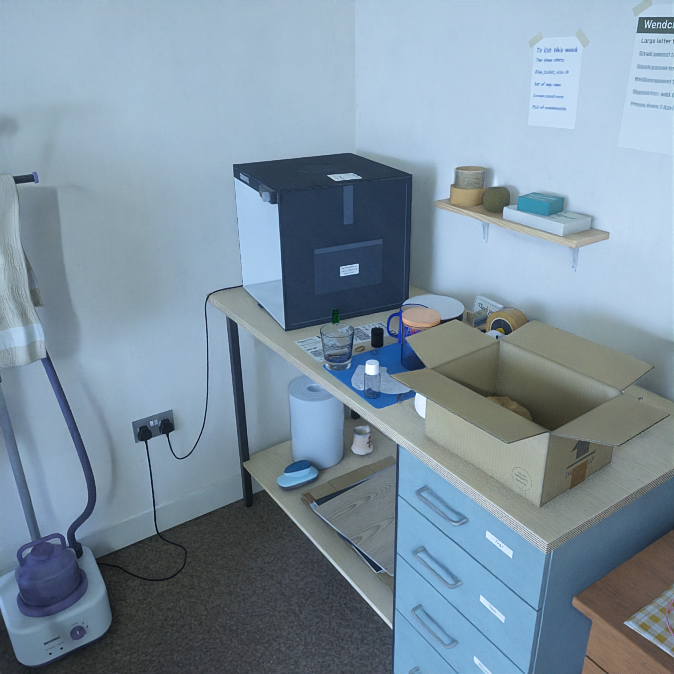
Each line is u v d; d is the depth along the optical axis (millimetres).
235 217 2255
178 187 2109
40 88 1800
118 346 2180
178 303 2247
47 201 1908
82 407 2183
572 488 1295
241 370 2388
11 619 1938
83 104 1873
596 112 1587
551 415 1456
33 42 1755
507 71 1775
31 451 2137
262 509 2621
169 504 2493
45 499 2222
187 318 2285
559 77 1647
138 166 2017
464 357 1459
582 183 1668
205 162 2130
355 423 2769
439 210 2136
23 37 1738
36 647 1930
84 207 1970
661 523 1464
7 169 1823
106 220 2019
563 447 1221
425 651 1680
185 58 1985
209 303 2313
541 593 1263
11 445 1925
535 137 1753
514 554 1292
